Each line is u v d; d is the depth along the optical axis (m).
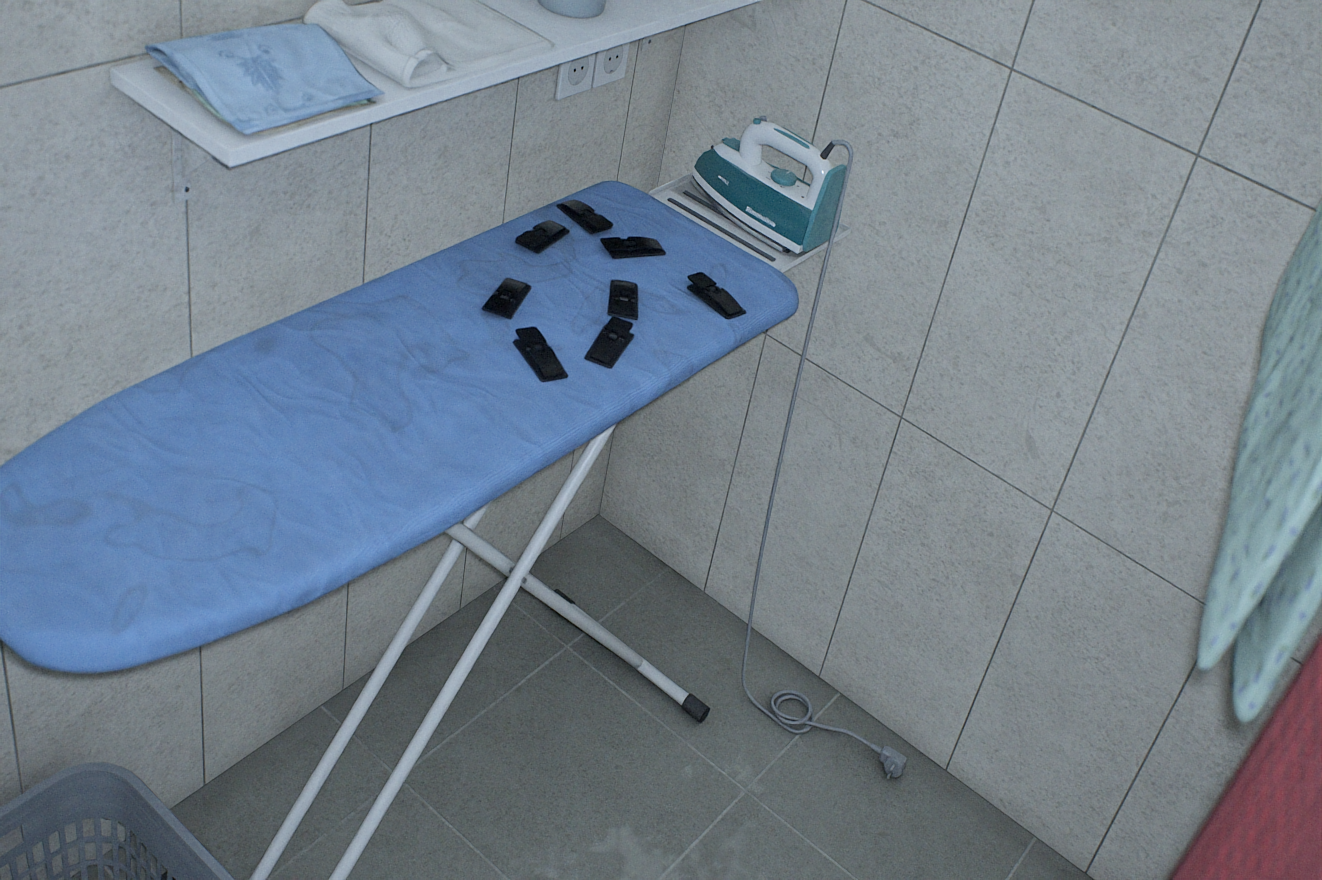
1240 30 1.821
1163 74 1.904
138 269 1.671
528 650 2.647
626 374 1.786
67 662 1.279
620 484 2.918
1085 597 2.279
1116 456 2.153
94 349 1.673
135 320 1.704
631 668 2.662
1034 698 2.418
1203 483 2.076
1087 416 2.161
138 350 1.730
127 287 1.670
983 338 2.231
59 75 1.468
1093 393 2.140
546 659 2.638
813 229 2.118
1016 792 2.518
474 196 2.137
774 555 2.701
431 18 1.741
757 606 2.781
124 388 1.740
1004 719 2.477
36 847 2.004
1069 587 2.292
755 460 2.645
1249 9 1.805
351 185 1.905
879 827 2.475
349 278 1.989
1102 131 1.987
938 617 2.492
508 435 1.640
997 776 2.534
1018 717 2.455
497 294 1.854
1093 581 2.258
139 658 1.303
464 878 2.231
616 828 2.364
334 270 1.956
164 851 1.920
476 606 2.712
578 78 2.199
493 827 2.318
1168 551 2.153
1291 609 0.924
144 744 2.097
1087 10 1.940
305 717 2.422
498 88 2.065
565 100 2.214
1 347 1.564
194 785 2.249
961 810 2.542
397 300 1.821
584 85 2.221
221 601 1.347
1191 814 2.294
